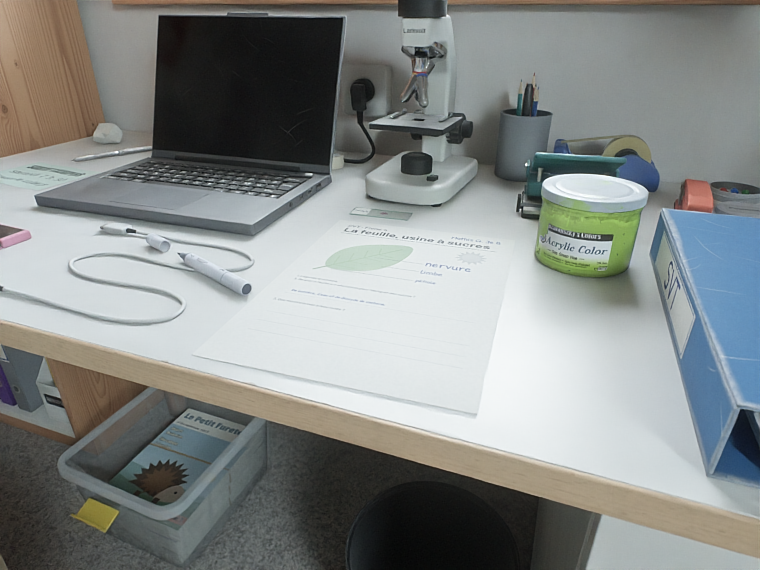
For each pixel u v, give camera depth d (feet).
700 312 1.134
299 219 2.089
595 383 1.168
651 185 2.412
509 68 2.679
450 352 1.261
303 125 2.501
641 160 2.381
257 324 1.369
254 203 2.096
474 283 1.585
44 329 1.354
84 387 3.898
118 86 3.590
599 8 2.432
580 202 1.533
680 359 1.212
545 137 2.498
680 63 2.416
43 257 1.751
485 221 2.080
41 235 1.924
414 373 1.186
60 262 1.717
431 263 1.711
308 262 1.713
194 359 1.241
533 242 1.891
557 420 1.061
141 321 1.376
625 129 2.615
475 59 2.717
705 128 2.494
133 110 3.635
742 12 2.259
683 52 2.394
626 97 2.553
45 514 3.676
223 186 2.301
